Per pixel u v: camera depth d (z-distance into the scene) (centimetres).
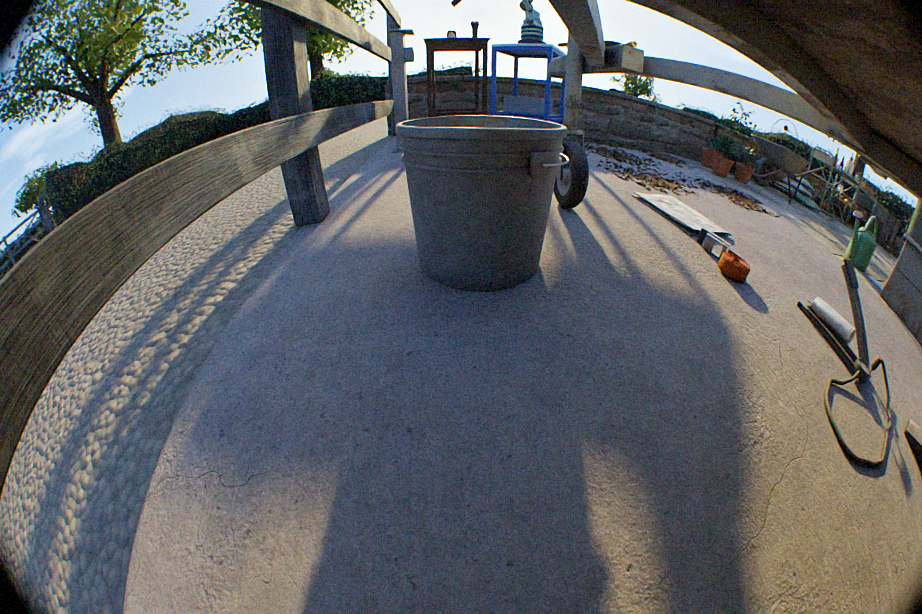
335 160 158.0
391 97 201.3
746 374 36.1
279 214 89.9
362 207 86.2
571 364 39.8
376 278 55.7
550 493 26.5
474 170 37.5
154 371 35.7
